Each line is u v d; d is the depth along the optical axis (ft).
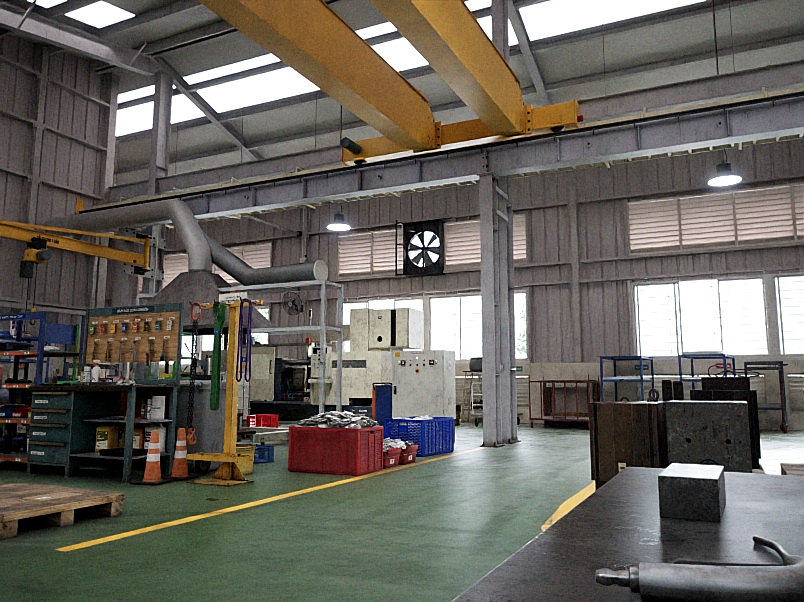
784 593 1.352
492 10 36.736
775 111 27.923
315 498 16.763
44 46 45.957
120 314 22.928
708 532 2.111
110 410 21.949
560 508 15.469
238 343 19.341
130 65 45.578
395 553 11.267
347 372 48.995
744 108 28.280
